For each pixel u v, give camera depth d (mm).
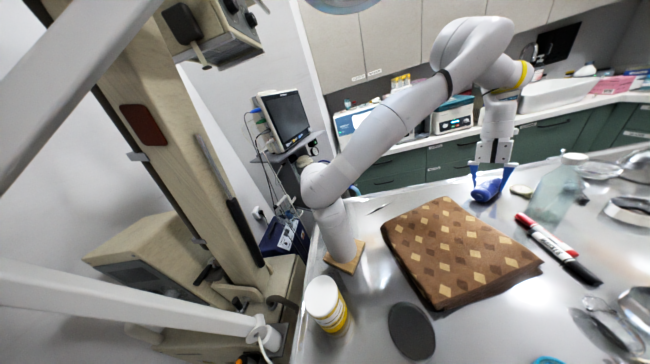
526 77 414
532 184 550
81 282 203
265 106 593
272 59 892
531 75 417
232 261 436
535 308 307
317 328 373
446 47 293
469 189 609
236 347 481
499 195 549
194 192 310
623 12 1253
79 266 474
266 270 569
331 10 384
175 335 553
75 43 153
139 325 563
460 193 604
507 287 339
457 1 1020
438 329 318
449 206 530
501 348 278
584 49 1379
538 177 569
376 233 554
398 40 1133
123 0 162
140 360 548
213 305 505
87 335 463
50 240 440
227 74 940
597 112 1117
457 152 1314
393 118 289
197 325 294
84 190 512
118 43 170
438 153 1326
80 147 522
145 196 653
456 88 289
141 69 211
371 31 1114
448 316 330
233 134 1133
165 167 282
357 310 381
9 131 145
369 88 1602
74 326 446
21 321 383
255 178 1327
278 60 893
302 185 336
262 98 582
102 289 213
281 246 1155
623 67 1348
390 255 474
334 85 1297
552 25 1309
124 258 376
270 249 1121
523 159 1323
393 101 293
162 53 237
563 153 633
